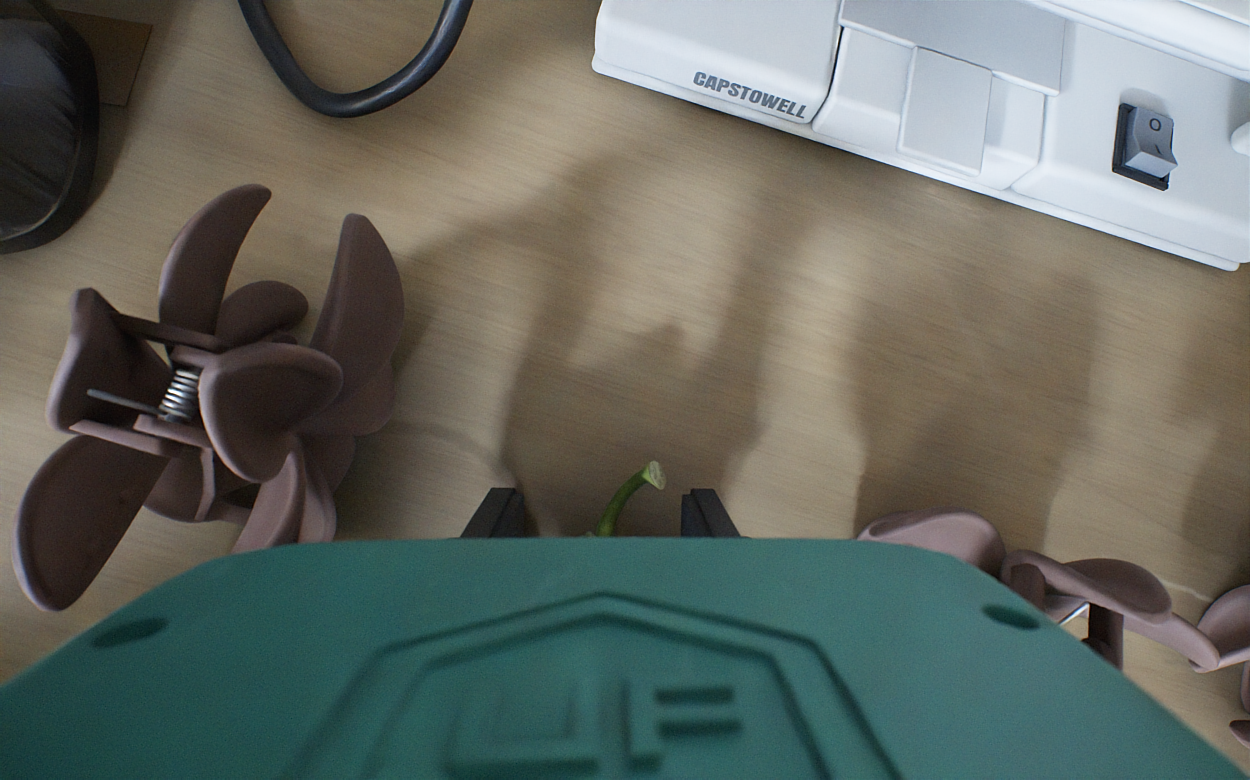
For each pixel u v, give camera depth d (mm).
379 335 143
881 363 196
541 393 177
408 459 167
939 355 200
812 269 199
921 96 188
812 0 194
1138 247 223
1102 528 196
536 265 185
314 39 189
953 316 204
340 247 128
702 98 201
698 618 67
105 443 121
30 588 108
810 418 188
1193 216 201
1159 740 52
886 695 54
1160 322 217
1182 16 168
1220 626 187
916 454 191
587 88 201
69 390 102
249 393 110
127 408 116
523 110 195
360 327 140
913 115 186
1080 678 60
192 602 68
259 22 181
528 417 175
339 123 185
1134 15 169
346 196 180
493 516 135
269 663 56
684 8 185
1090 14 172
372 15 194
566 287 185
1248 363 219
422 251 180
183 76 180
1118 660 129
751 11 189
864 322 198
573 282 186
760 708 53
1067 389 205
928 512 138
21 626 145
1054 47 202
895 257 205
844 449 188
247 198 131
